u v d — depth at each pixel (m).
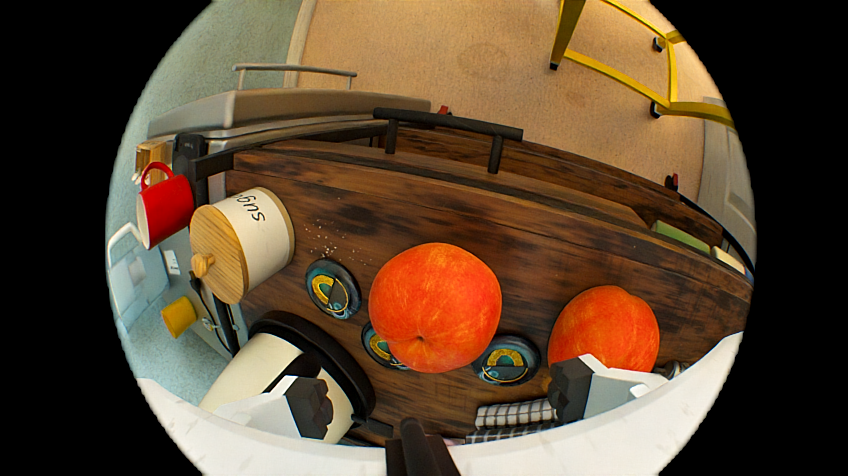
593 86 0.822
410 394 0.305
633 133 0.830
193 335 0.548
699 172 0.758
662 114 0.689
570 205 0.222
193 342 0.528
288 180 0.255
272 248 0.242
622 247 0.191
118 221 0.419
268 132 0.370
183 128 0.320
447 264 0.177
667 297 0.189
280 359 0.264
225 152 0.257
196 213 0.206
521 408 0.244
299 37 0.995
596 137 0.886
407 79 1.006
